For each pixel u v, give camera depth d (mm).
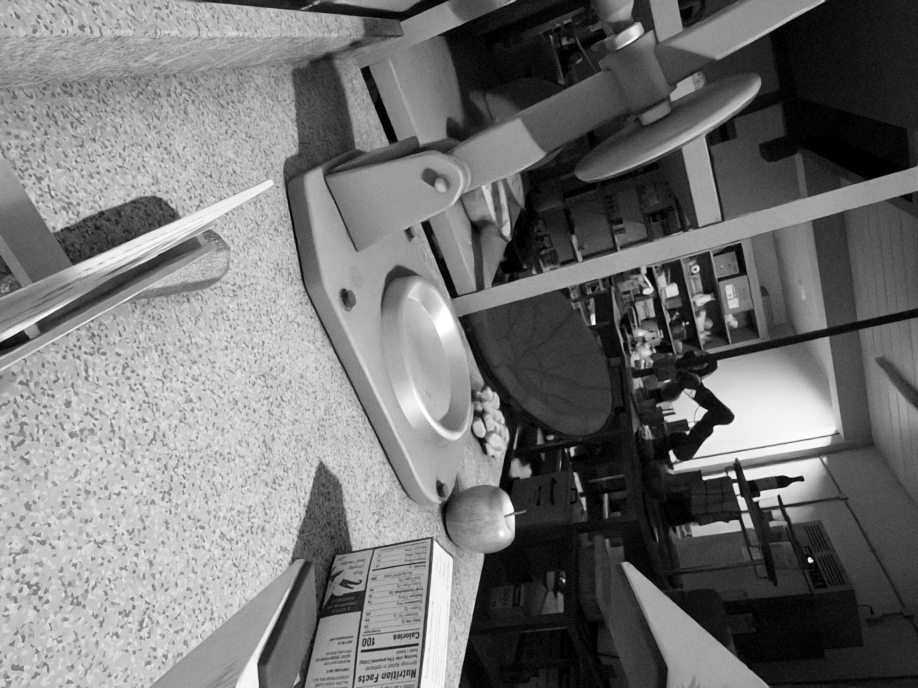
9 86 303
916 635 4567
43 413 284
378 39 672
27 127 312
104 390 317
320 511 466
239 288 440
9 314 84
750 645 4686
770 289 8946
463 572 690
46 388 288
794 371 7981
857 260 5418
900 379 5080
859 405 6235
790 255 7859
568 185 6400
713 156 5599
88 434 302
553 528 2823
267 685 105
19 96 312
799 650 4617
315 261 516
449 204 544
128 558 306
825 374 7644
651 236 6026
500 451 857
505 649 2775
